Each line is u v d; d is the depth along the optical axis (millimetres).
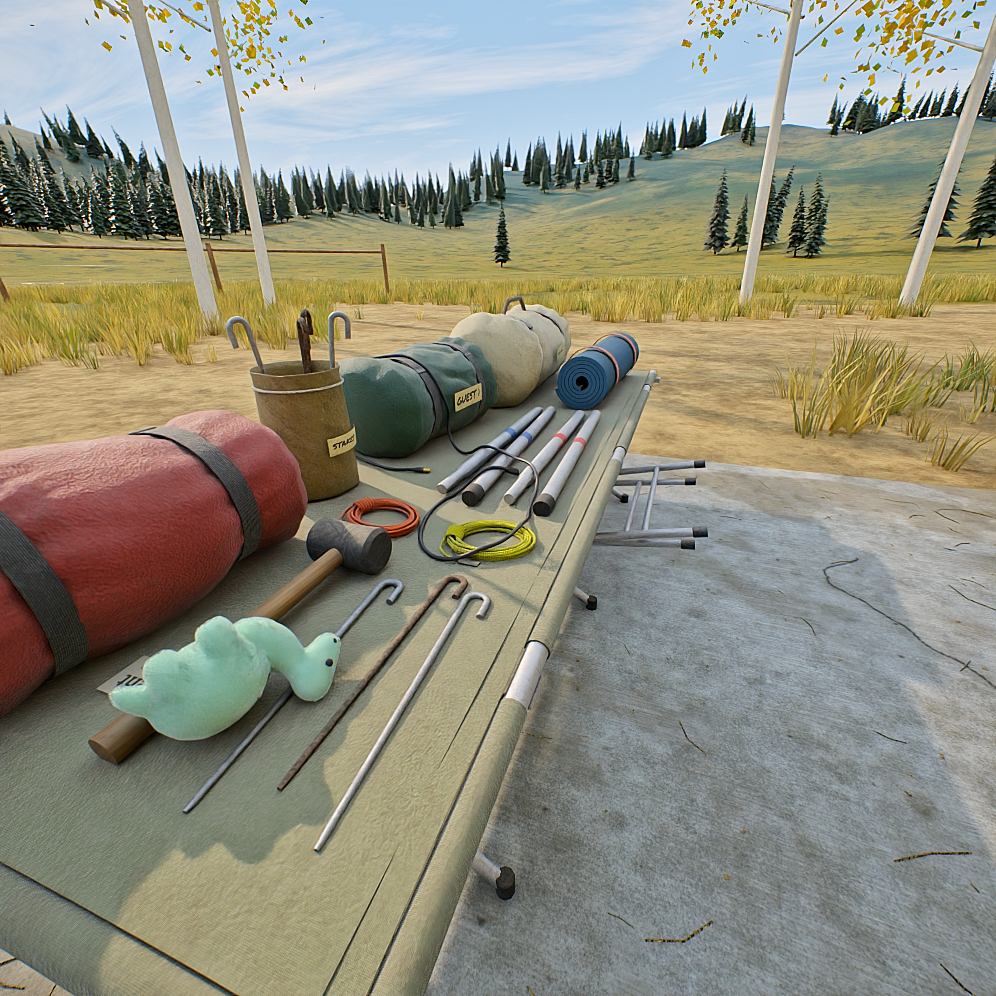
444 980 592
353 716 430
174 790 374
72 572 435
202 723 378
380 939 288
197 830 347
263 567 650
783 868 695
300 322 689
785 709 936
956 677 1008
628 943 621
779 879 683
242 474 581
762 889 673
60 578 431
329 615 558
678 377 3679
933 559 1399
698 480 1922
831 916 647
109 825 352
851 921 643
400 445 976
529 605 561
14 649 403
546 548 678
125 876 323
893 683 993
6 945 303
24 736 421
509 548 655
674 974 595
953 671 1023
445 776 375
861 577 1322
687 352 4708
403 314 8917
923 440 2309
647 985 587
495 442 1024
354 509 782
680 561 1399
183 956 285
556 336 1554
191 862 328
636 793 790
